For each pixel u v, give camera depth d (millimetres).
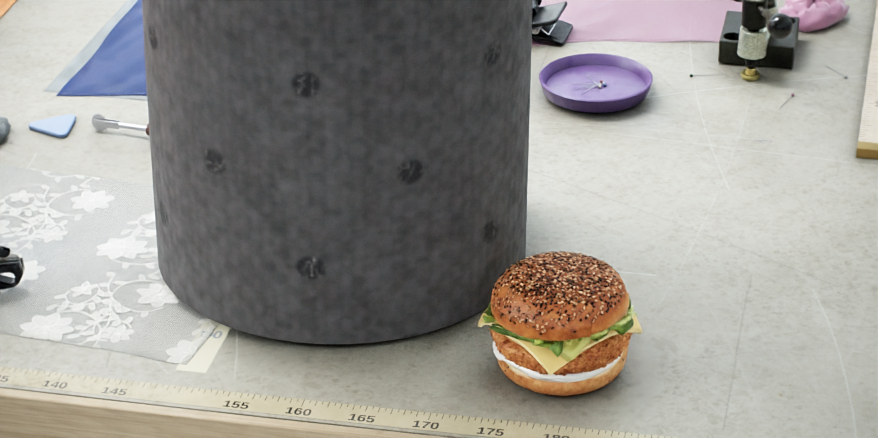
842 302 1835
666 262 1899
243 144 1714
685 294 1852
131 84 2233
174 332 1816
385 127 1696
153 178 1846
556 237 1942
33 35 2349
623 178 2035
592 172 2047
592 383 1710
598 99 2158
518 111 1792
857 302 1834
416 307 1785
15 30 2362
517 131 1800
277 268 1758
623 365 1733
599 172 2046
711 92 2190
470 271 1802
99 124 2138
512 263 1856
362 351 1785
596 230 1951
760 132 2112
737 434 1670
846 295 1845
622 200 1998
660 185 2022
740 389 1724
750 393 1719
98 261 1921
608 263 1900
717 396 1717
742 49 2193
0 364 1778
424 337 1802
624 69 2217
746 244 1924
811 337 1788
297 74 1670
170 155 1780
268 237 1746
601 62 2227
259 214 1739
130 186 2040
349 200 1721
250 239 1754
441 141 1723
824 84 2202
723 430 1676
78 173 2067
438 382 1743
